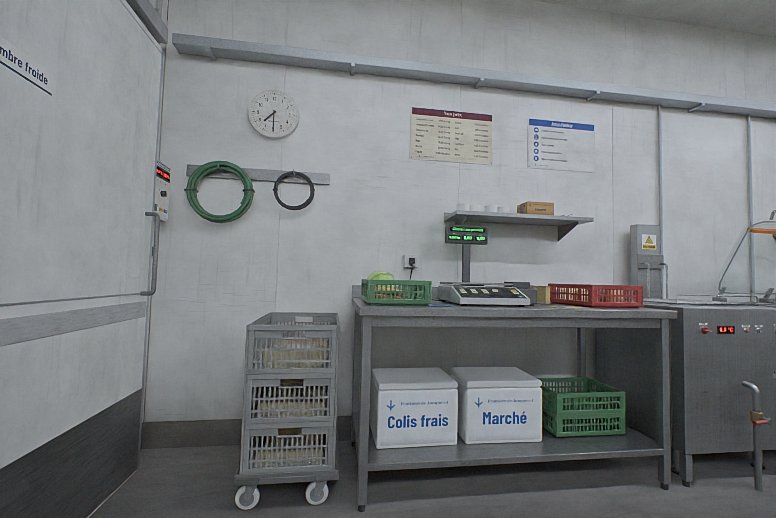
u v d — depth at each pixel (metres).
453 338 2.406
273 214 2.269
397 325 1.649
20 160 1.112
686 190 2.733
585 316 1.749
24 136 1.124
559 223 2.425
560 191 2.575
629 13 2.714
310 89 2.341
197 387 2.156
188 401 2.145
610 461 2.089
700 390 1.871
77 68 1.339
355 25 2.406
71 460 1.374
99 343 1.518
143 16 1.772
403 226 2.391
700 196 2.749
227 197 2.232
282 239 2.270
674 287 2.678
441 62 2.485
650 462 2.089
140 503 1.603
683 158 2.742
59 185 1.271
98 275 1.497
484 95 2.521
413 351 2.362
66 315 1.321
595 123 2.643
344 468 1.940
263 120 2.247
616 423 1.960
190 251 2.186
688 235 2.717
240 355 2.201
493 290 1.883
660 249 2.649
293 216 2.287
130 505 1.588
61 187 1.281
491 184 2.498
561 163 2.580
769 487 1.858
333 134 2.349
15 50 1.082
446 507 1.629
